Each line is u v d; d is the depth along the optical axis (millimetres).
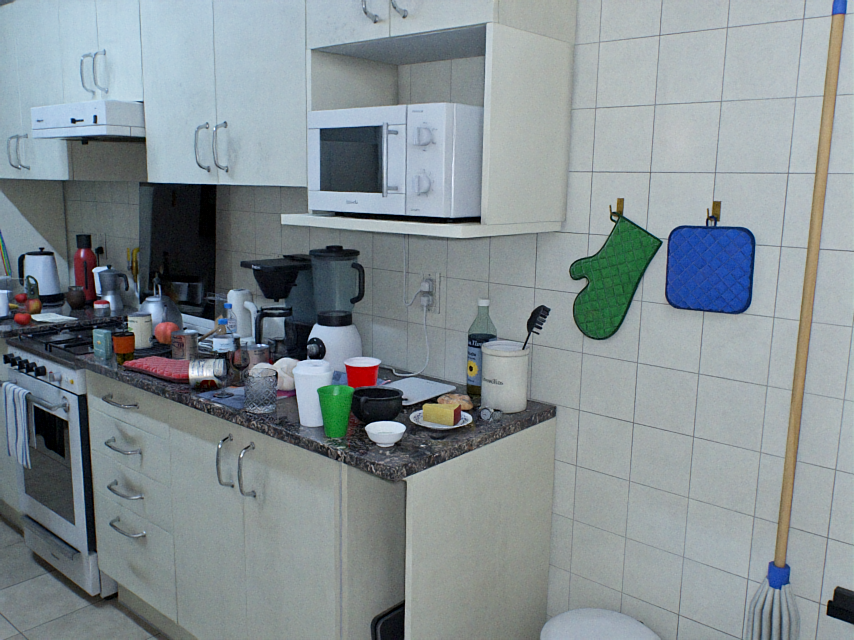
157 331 2617
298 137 2053
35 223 3656
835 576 1615
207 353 2520
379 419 1798
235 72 2197
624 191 1821
